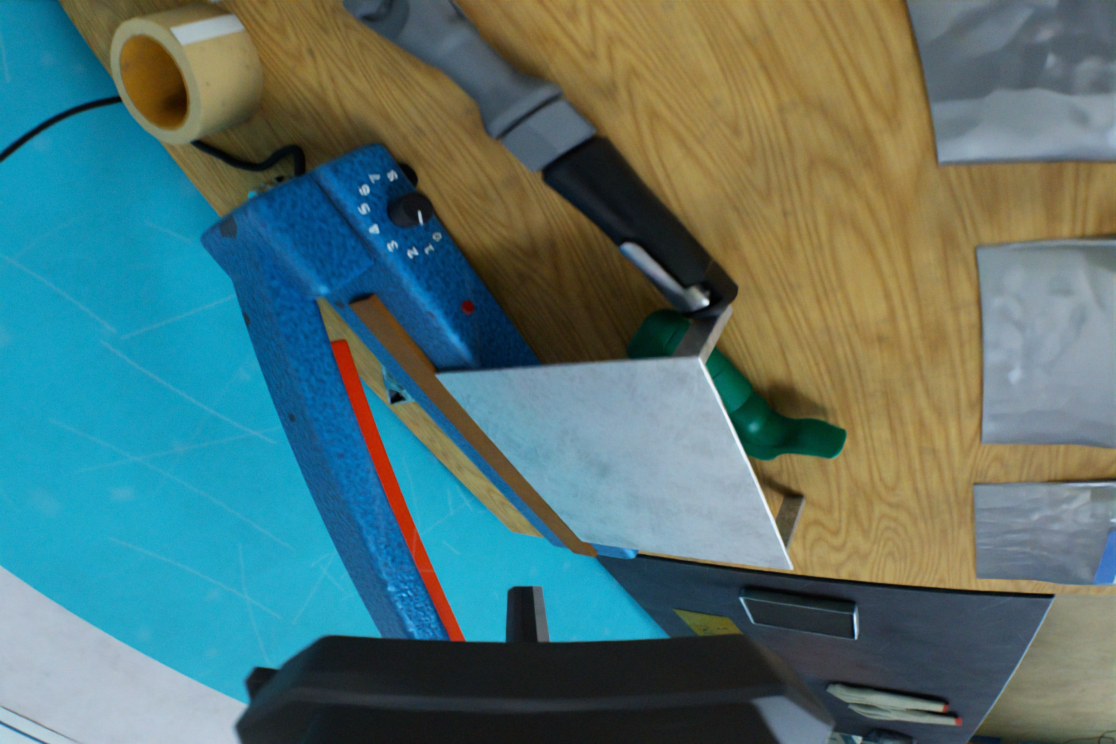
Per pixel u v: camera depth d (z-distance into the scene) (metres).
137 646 0.380
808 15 0.165
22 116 0.325
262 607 0.472
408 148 0.302
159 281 0.427
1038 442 0.251
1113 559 0.250
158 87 0.312
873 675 0.759
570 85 0.232
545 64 0.228
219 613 0.440
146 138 0.410
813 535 0.415
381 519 0.307
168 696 0.388
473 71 0.214
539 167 0.236
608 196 0.236
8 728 0.275
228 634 0.443
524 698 0.090
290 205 0.256
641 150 0.244
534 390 0.318
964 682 0.650
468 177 0.301
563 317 0.356
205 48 0.258
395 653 0.104
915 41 0.153
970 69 0.149
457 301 0.329
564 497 0.407
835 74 0.178
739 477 0.295
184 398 0.441
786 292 0.267
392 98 0.278
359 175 0.280
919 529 0.351
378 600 0.317
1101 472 0.240
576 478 0.376
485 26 0.223
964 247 0.204
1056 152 0.153
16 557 0.322
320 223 0.268
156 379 0.423
